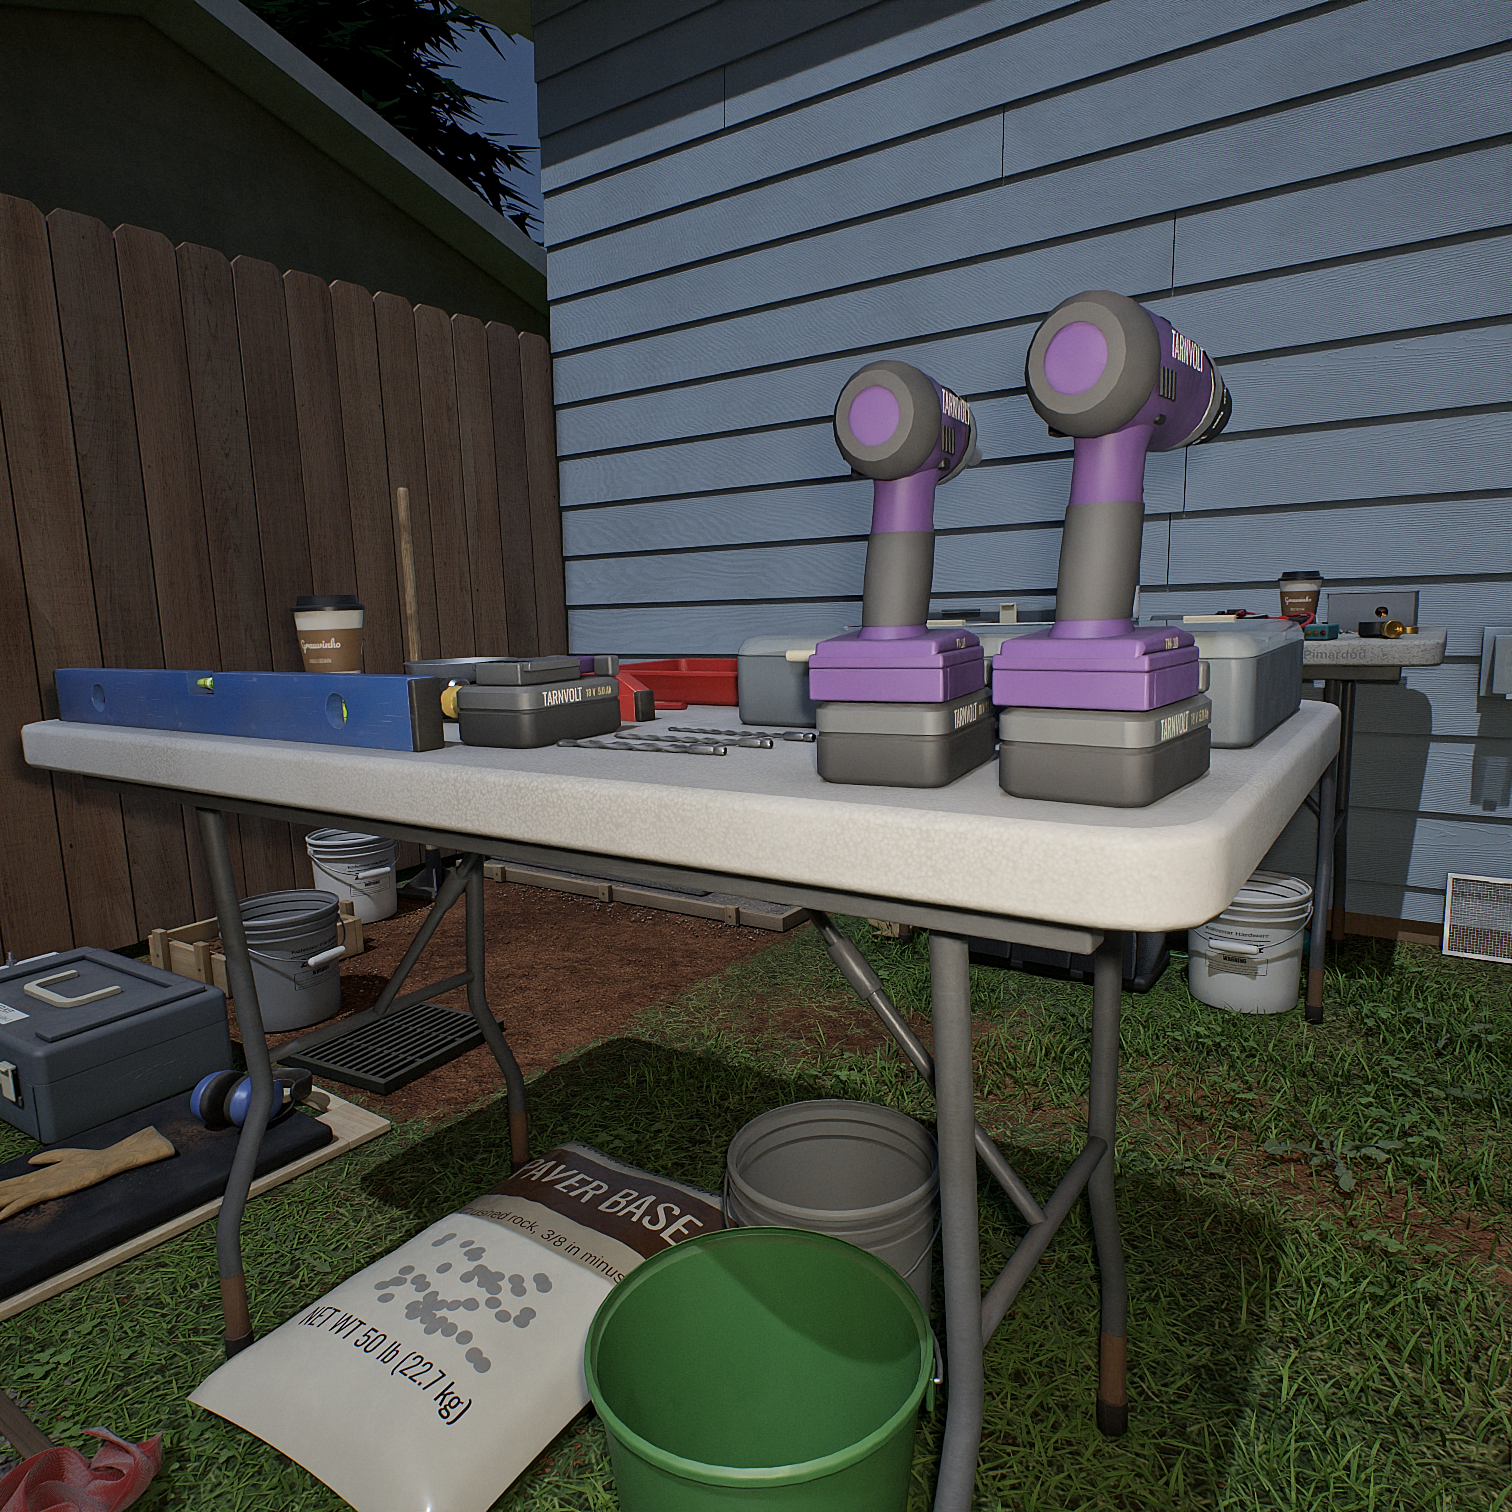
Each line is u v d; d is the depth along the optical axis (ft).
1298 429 7.784
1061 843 1.477
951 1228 2.138
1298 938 6.586
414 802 2.318
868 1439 2.320
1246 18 7.574
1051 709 1.640
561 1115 5.630
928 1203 3.471
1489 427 7.125
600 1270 3.844
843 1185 4.076
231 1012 7.256
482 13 11.921
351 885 9.073
